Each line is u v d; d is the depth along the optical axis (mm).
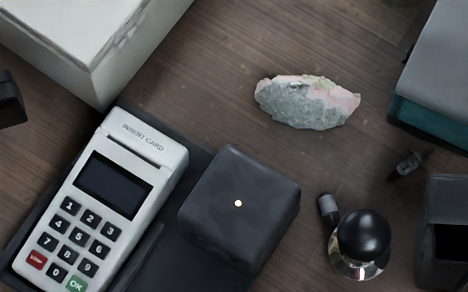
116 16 1156
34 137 1253
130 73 1256
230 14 1292
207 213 1151
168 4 1230
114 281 1198
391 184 1235
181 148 1184
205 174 1164
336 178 1238
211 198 1155
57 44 1149
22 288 1185
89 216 1175
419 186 1234
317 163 1242
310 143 1249
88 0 1161
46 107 1263
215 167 1164
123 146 1195
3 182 1240
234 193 1156
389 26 1286
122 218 1176
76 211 1177
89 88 1203
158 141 1185
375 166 1241
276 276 1209
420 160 1222
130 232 1173
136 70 1267
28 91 1268
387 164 1241
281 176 1163
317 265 1211
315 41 1282
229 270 1201
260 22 1289
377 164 1241
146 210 1175
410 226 1222
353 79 1269
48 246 1174
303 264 1212
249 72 1271
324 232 1221
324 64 1274
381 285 1205
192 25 1288
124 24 1155
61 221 1177
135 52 1230
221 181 1160
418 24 1286
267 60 1276
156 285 1197
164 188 1181
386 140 1249
